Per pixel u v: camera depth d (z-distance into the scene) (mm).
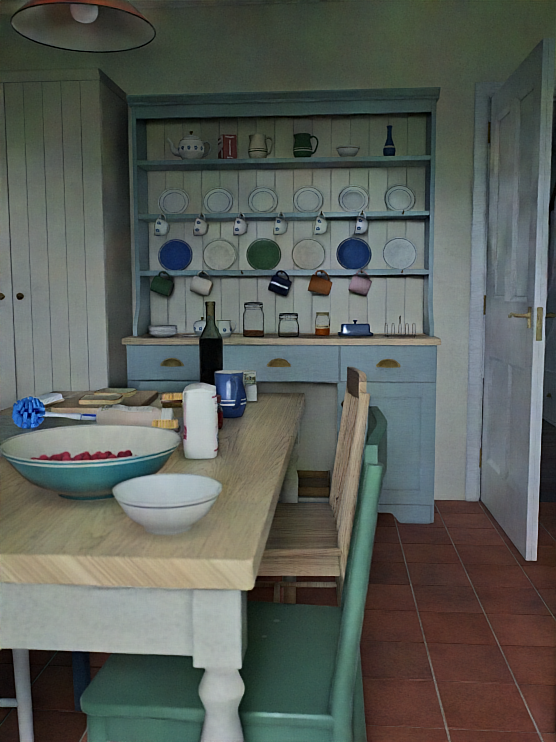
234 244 3803
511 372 3267
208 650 960
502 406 3384
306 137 3555
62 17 1676
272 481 1303
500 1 3587
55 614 996
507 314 3296
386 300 3769
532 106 2973
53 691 2039
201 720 1151
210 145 3616
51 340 3484
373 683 2075
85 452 1307
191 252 3805
